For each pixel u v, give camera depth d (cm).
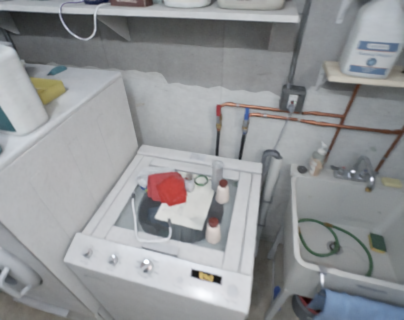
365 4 76.8
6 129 69.1
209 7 77.8
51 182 78.8
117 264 83.7
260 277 167.7
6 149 65.6
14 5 85.6
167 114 134.1
